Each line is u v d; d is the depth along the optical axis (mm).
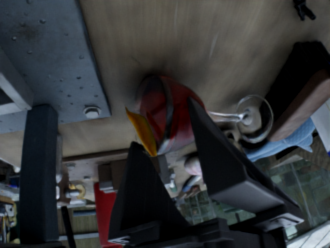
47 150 146
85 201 4521
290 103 196
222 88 214
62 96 158
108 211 435
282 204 106
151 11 117
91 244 4147
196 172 392
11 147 231
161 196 169
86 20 112
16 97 122
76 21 103
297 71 176
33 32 100
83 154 299
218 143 101
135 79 173
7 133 200
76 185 470
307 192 5076
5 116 160
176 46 149
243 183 80
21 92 124
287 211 102
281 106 219
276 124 233
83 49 122
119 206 142
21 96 124
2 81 106
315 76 148
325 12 133
